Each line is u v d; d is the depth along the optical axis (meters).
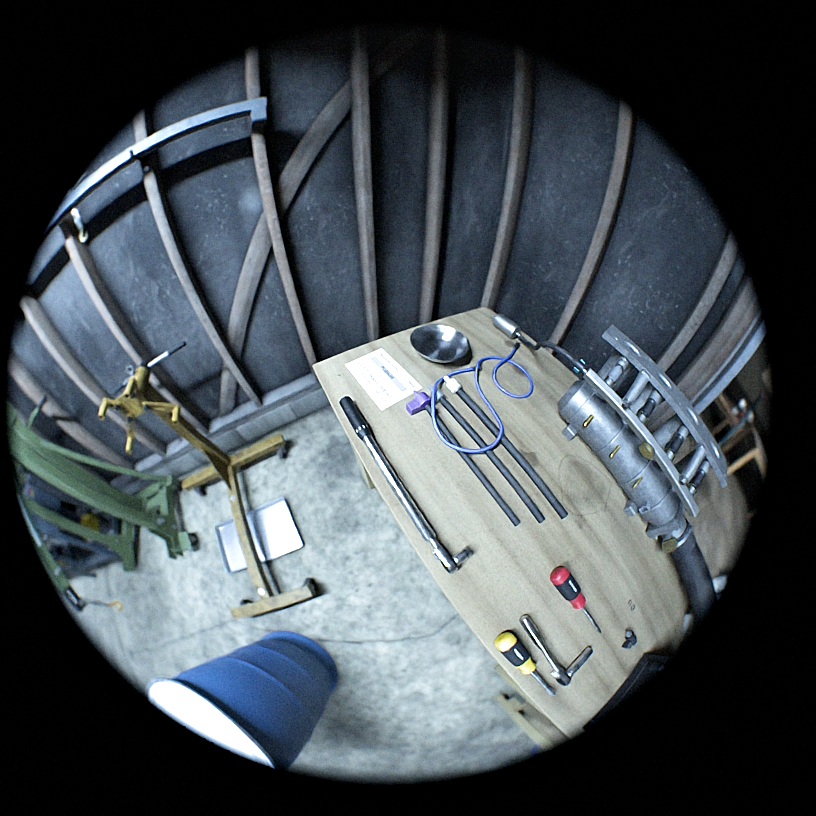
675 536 0.156
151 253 0.422
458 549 0.297
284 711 0.174
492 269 0.864
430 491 0.359
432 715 0.356
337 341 1.303
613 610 0.160
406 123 0.495
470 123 0.468
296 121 0.353
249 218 0.589
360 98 0.314
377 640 0.681
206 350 0.867
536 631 0.177
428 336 0.593
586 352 0.702
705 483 0.740
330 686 0.463
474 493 0.353
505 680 0.424
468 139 0.549
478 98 0.326
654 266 0.297
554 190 0.454
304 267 0.880
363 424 0.413
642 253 0.315
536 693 0.101
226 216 0.529
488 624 0.213
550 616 0.198
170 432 0.990
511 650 0.160
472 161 0.632
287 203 0.611
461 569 0.276
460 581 0.264
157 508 0.868
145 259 0.418
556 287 0.701
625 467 0.279
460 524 0.322
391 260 1.076
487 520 0.322
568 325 0.688
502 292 0.970
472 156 0.610
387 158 0.627
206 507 1.049
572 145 0.260
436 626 0.720
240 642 0.571
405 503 0.327
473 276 1.081
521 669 0.138
